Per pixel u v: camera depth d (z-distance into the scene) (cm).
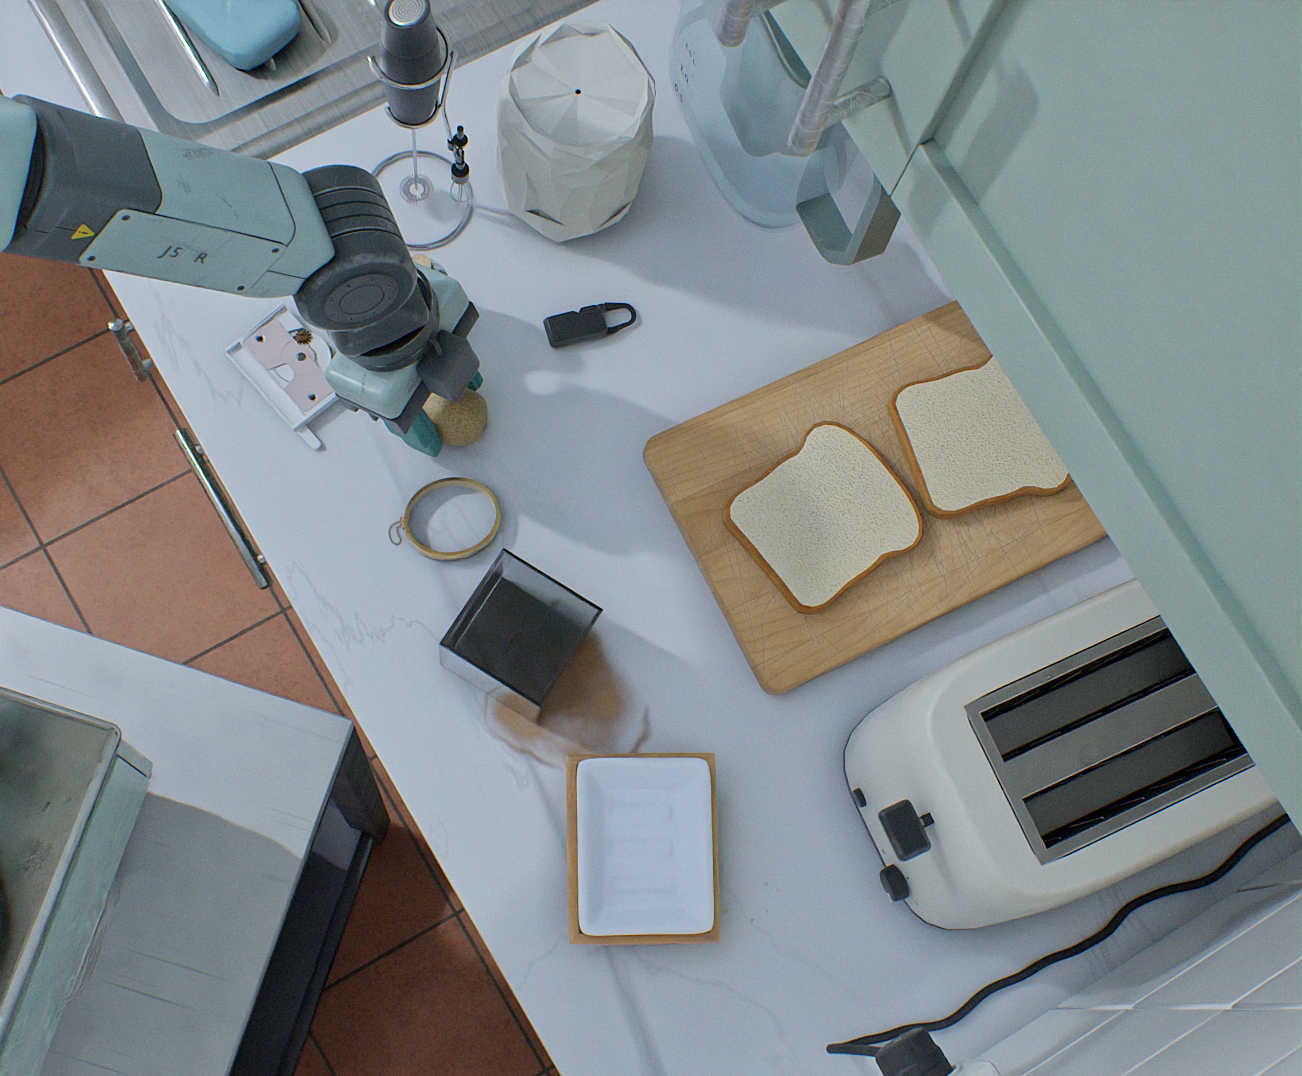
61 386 224.7
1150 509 78.4
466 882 127.2
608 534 133.7
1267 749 79.8
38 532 220.5
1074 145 70.7
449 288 120.7
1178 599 80.3
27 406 223.7
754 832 130.0
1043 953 130.2
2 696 115.1
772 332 138.4
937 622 134.8
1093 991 126.5
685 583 133.5
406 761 128.6
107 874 125.2
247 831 138.1
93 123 96.4
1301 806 79.6
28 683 138.8
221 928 136.3
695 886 124.7
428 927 215.0
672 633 132.6
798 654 131.1
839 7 70.2
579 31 125.4
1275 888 124.3
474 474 133.7
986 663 114.7
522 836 128.3
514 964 126.3
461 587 131.7
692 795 126.3
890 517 132.7
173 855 137.1
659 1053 126.0
